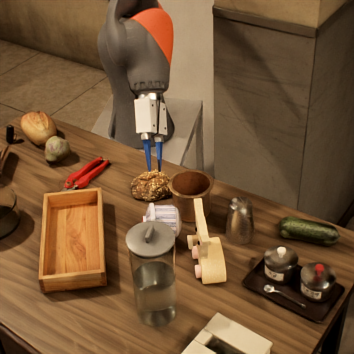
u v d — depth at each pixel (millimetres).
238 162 1919
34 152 1832
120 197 1644
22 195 1676
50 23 3753
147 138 1430
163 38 1438
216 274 1370
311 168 1861
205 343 1155
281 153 1794
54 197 1592
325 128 1841
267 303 1333
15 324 1331
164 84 1458
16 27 3971
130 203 1622
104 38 1898
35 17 3803
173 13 2327
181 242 1496
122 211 1599
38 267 1460
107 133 2186
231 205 1436
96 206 1605
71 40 3728
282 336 1263
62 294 1389
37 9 3750
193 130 2205
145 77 1437
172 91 2566
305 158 1775
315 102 1678
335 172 2121
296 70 1602
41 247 1437
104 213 1597
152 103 1444
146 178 1632
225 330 1173
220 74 1760
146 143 1437
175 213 1453
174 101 2328
